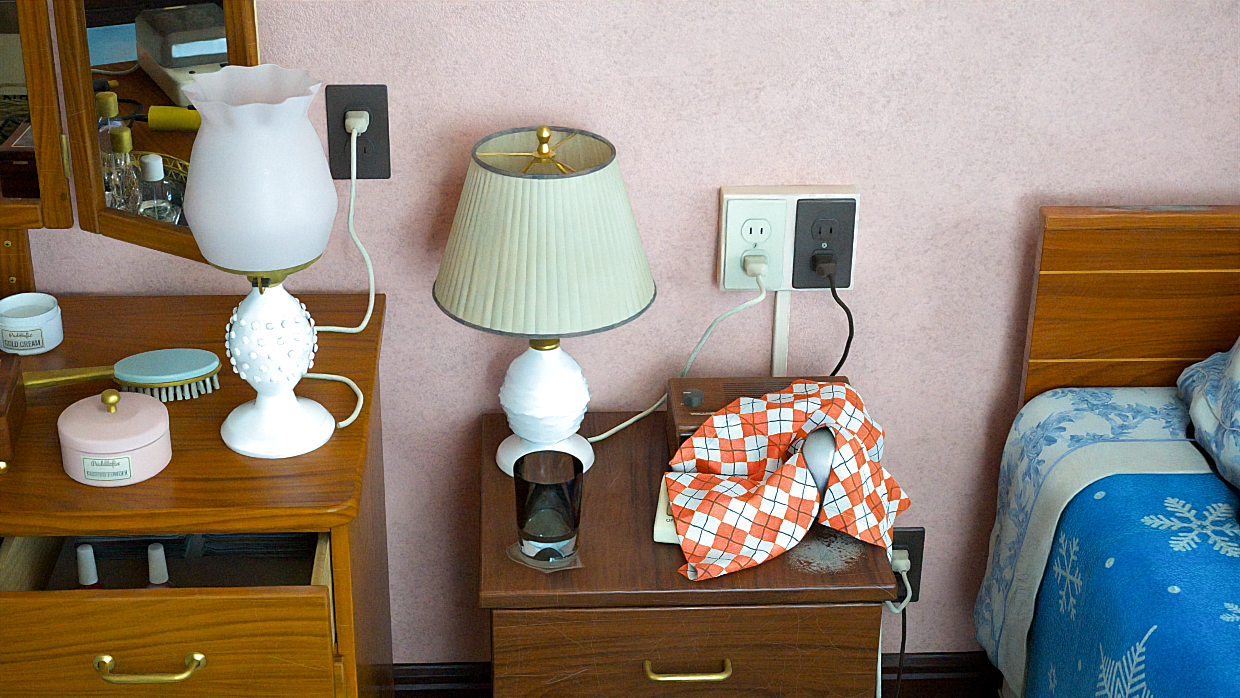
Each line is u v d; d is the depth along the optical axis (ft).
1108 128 7.373
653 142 7.291
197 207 5.851
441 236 7.411
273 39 7.028
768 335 7.682
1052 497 7.003
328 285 7.475
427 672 8.268
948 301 7.661
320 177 5.908
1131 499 6.724
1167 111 7.356
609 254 6.684
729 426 7.044
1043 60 7.236
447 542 8.024
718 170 7.357
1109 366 7.491
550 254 6.586
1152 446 7.062
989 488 8.060
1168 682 5.887
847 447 6.751
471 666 8.283
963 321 7.705
